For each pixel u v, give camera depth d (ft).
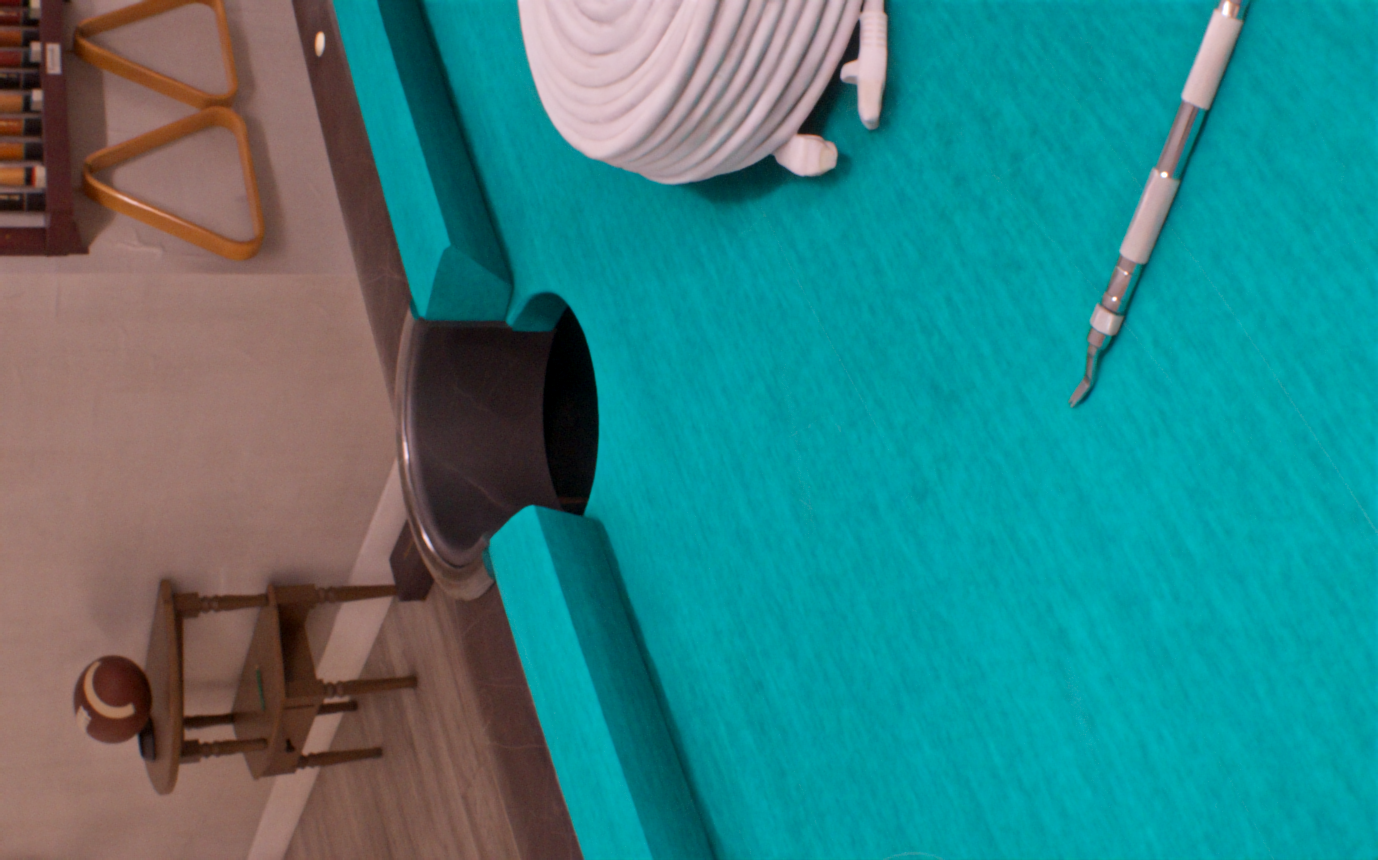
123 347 6.978
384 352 2.193
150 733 9.290
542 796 1.730
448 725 9.104
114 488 7.875
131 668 8.677
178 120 7.109
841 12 1.285
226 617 9.460
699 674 1.644
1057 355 1.137
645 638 1.754
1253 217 0.957
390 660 10.076
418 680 9.569
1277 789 0.948
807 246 1.434
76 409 7.210
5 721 9.523
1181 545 1.028
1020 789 1.184
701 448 1.625
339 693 9.278
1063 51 1.112
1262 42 0.938
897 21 1.294
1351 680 0.893
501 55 2.091
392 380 2.162
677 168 1.441
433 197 2.014
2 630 8.594
